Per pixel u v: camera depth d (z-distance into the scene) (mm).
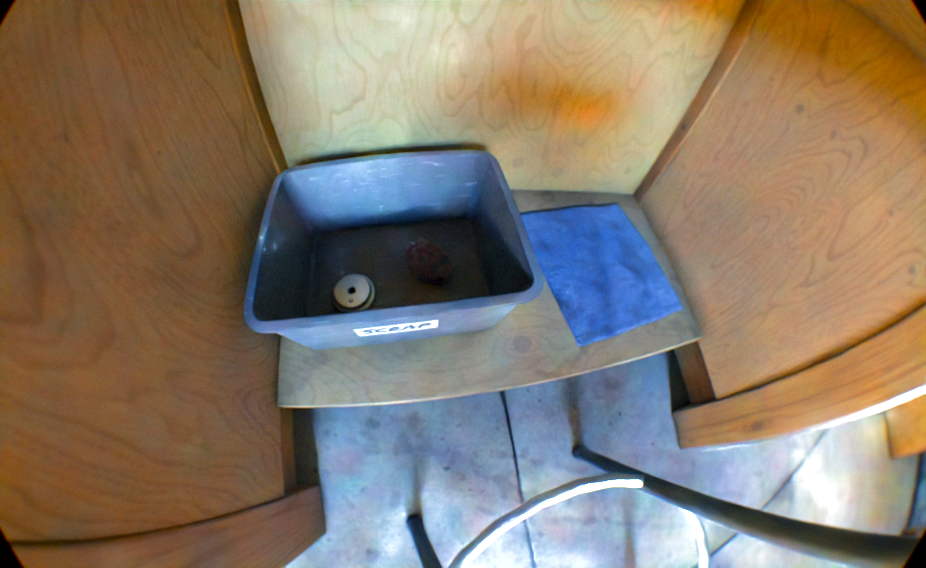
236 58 214
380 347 369
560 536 367
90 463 53
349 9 231
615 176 538
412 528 327
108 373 87
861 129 106
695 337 423
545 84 356
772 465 409
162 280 150
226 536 137
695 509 156
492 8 256
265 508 212
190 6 115
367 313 255
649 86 355
